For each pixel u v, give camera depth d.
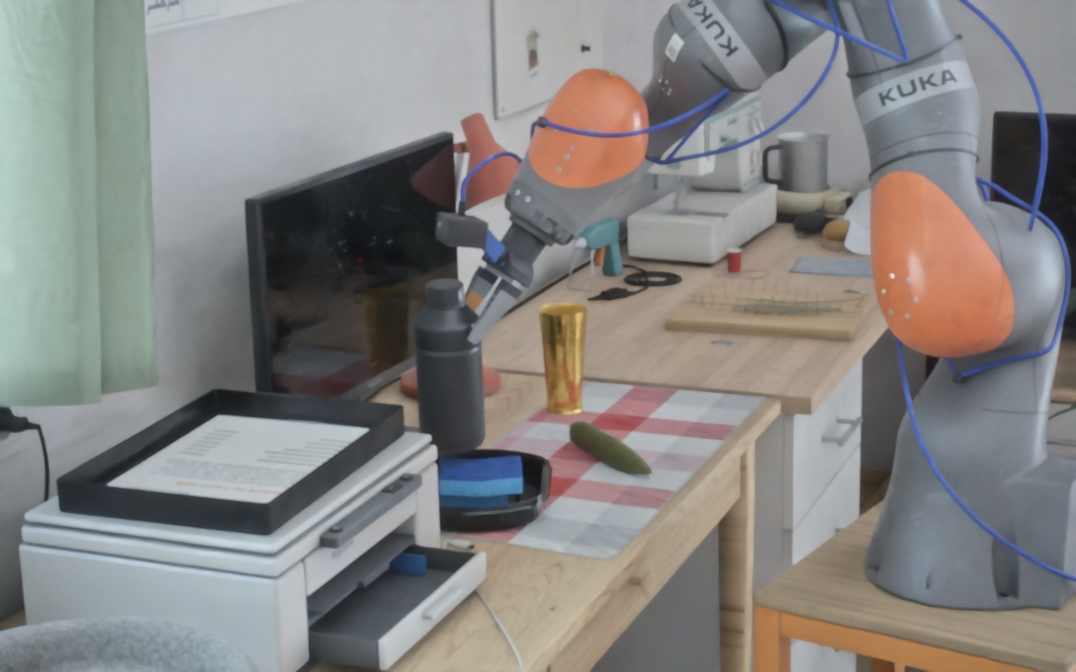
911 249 2.180
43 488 2.190
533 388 2.899
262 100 2.571
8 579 2.143
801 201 4.000
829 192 4.018
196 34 2.412
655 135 2.407
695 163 3.589
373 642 1.946
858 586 2.322
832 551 2.430
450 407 2.339
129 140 1.838
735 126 3.749
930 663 2.203
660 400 2.825
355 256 2.501
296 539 1.947
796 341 3.114
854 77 2.269
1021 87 3.993
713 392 2.883
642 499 2.432
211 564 1.922
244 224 2.553
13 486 2.139
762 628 2.316
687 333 3.174
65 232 1.814
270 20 2.575
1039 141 3.860
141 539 1.957
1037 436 2.261
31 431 2.162
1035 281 2.199
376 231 2.545
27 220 1.806
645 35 3.960
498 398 2.855
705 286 3.397
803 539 2.965
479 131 2.759
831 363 2.991
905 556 2.285
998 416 2.246
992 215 2.205
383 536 2.111
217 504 1.929
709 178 3.839
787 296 3.318
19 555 2.159
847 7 2.236
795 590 2.315
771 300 3.265
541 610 2.111
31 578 2.011
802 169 4.006
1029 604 2.248
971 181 2.209
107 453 2.076
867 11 2.225
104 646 1.804
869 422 4.288
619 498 2.437
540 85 3.434
